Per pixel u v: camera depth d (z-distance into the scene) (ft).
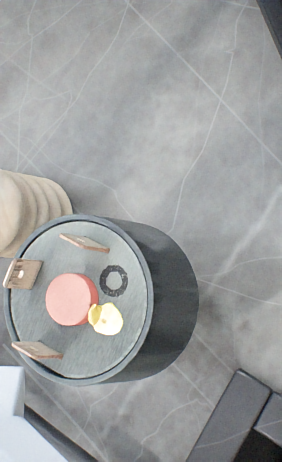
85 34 0.952
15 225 0.873
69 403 0.937
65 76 0.958
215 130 0.896
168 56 0.918
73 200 0.947
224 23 0.898
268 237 0.871
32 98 0.971
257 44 0.885
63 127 0.956
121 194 0.928
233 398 0.867
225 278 0.884
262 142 0.878
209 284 0.890
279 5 0.854
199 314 0.892
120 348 0.765
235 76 0.891
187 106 0.908
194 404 0.889
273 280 0.867
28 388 0.954
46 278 0.793
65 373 0.782
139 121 0.925
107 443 0.919
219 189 0.891
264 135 0.878
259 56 0.884
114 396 0.919
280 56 0.861
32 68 0.973
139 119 0.925
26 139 0.971
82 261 0.782
